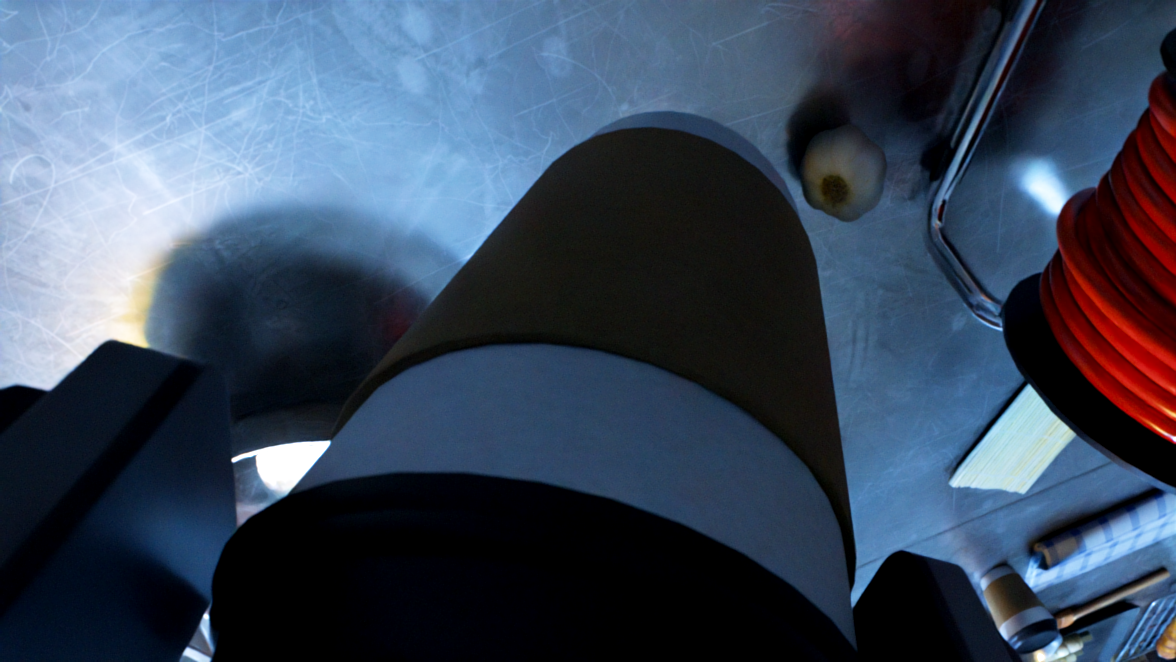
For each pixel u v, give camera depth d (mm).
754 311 79
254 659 53
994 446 714
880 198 426
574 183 90
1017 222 514
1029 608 912
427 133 363
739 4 357
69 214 346
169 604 60
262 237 379
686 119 108
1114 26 420
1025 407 679
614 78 367
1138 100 464
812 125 416
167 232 365
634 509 53
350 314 426
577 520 52
